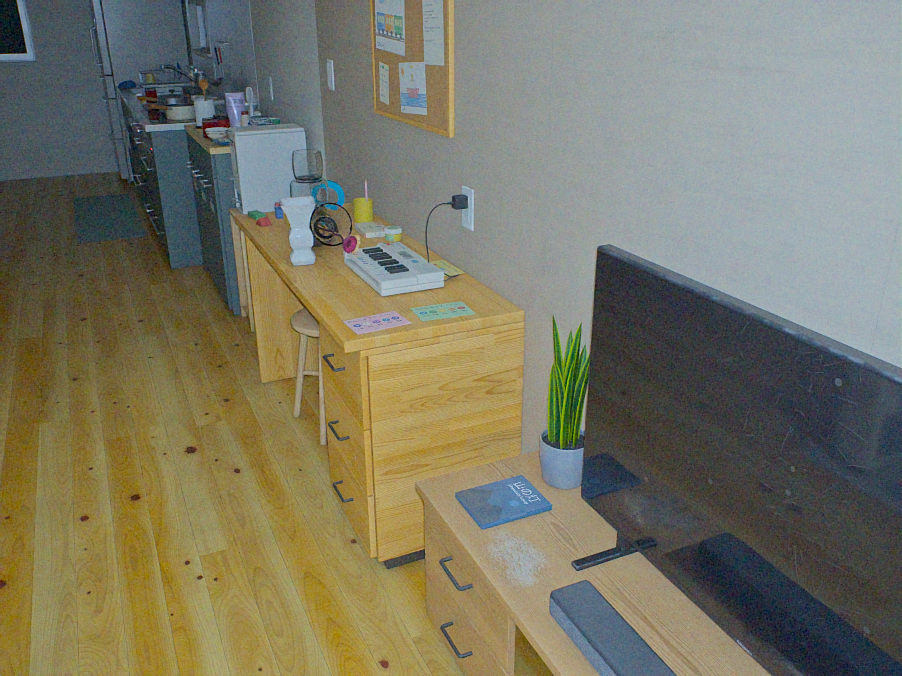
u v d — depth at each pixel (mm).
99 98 7434
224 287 4125
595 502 1630
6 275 4739
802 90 1198
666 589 1503
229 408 3156
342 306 2150
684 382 1307
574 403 1787
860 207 1141
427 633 2021
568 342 1773
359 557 2300
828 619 1108
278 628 2040
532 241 2019
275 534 2403
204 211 4352
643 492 1467
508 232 2129
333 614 2086
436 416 2111
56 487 2645
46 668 1921
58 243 5373
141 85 6612
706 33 1356
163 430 2996
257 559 2295
